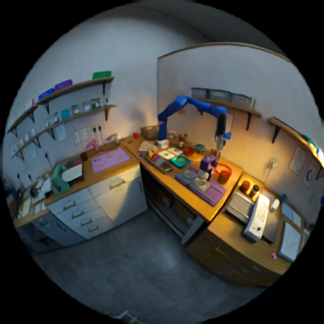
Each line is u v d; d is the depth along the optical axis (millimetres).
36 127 428
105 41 425
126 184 904
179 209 1075
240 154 799
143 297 349
